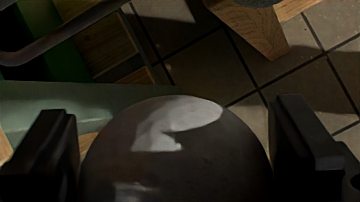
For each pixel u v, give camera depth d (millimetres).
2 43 1128
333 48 1232
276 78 1255
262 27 679
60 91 653
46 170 107
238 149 121
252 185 120
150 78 1132
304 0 1146
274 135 132
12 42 1131
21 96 559
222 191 116
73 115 136
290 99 133
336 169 102
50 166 110
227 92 1275
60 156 119
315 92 1240
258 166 124
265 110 1260
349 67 1226
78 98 693
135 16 1312
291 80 1249
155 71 1305
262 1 392
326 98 1236
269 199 125
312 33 1240
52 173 111
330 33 1233
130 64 1160
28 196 103
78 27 419
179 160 116
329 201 103
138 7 1310
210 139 119
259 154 126
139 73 1136
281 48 1066
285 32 1250
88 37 1155
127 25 1175
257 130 1264
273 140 134
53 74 896
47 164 109
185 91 1293
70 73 1017
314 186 103
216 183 116
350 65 1226
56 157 116
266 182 125
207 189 115
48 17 1069
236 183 118
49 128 124
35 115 566
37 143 116
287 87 1251
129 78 1140
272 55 1111
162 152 117
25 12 950
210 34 1281
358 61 1223
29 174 103
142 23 1309
